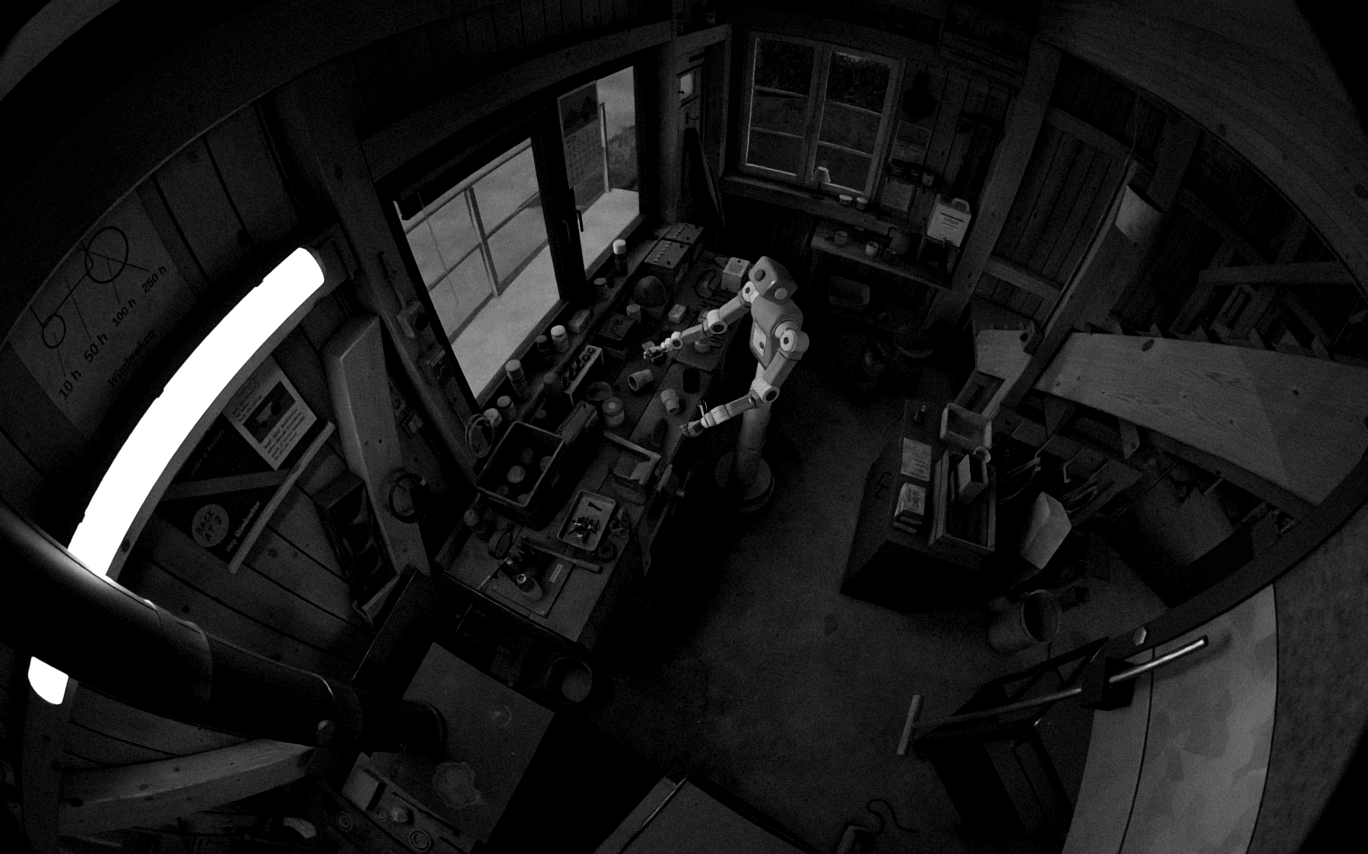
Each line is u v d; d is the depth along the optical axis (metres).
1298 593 0.080
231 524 0.871
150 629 0.360
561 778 1.906
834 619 2.386
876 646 2.278
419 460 1.609
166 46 0.303
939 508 1.814
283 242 0.830
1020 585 2.270
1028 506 2.108
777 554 2.624
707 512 2.788
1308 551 0.079
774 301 1.630
